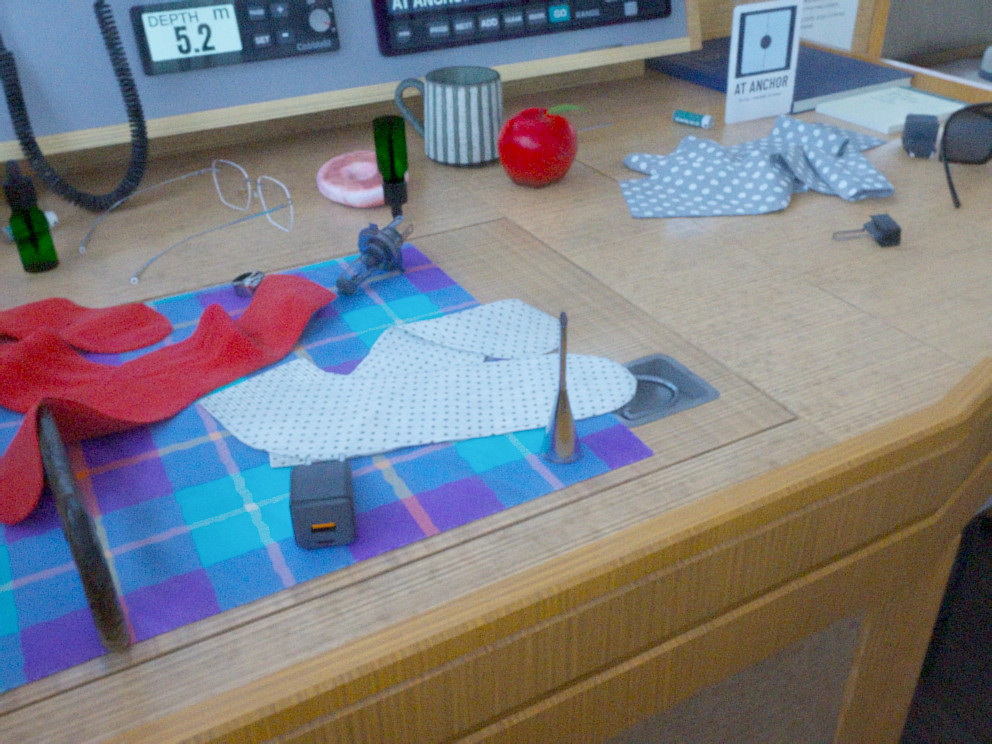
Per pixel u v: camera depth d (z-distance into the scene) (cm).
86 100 91.3
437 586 47.2
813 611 57.2
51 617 45.8
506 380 62.9
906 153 100.7
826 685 67.4
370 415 58.9
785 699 65.4
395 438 57.2
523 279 76.6
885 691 71.7
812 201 89.6
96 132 91.8
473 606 43.4
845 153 100.4
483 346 66.5
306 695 39.5
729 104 109.4
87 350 67.9
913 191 91.3
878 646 67.7
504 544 49.7
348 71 102.0
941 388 61.6
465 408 60.0
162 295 75.6
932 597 68.3
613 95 121.9
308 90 100.5
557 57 112.3
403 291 75.0
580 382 62.4
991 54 235.4
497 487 53.6
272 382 63.3
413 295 74.3
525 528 50.7
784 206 87.1
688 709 59.7
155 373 64.5
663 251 80.6
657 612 49.1
